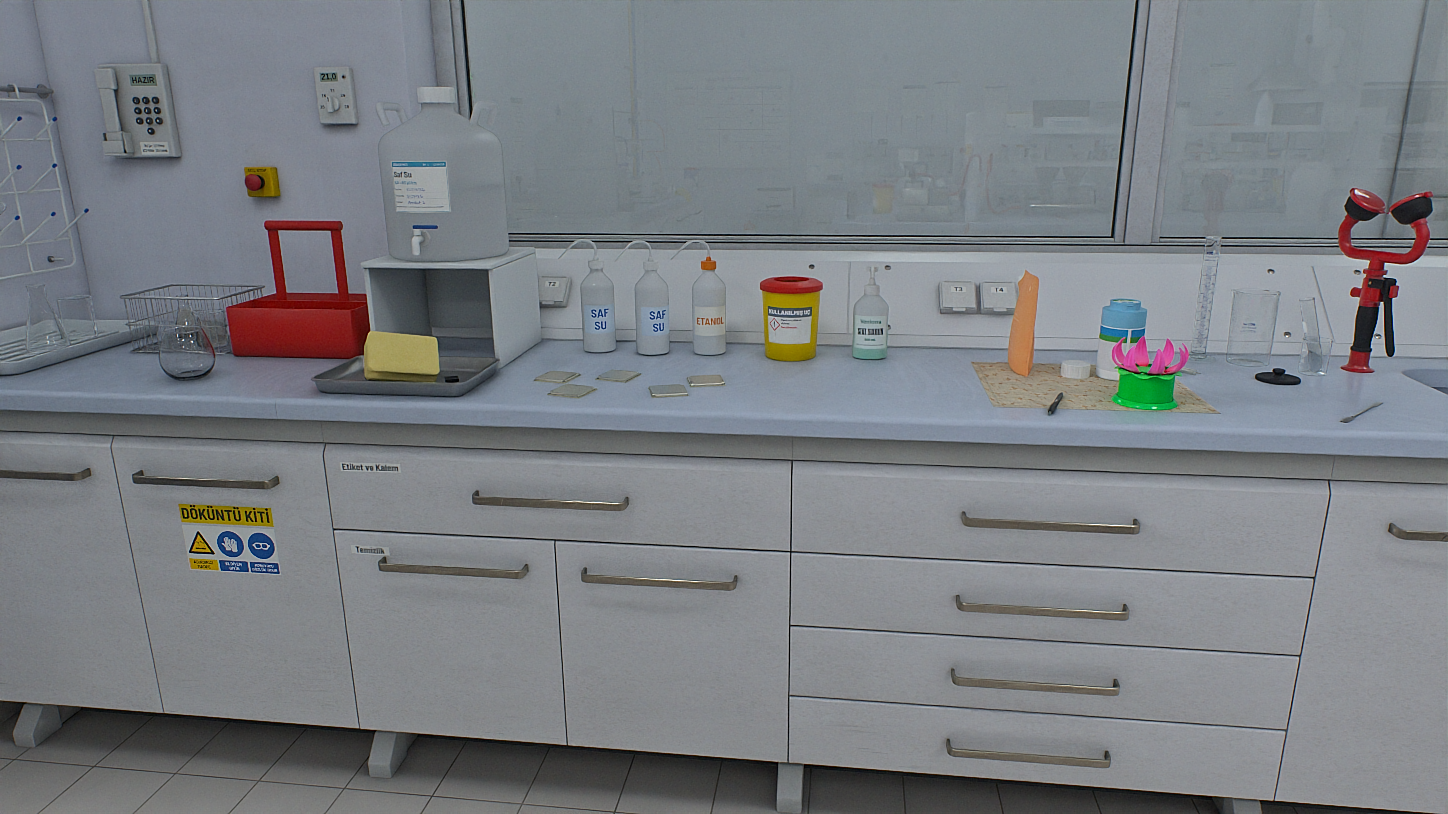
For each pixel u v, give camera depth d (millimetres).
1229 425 1548
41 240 2353
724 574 1766
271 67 2272
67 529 1938
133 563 1940
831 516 1705
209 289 2457
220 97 2310
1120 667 1711
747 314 2204
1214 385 1788
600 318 2066
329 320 2031
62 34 2319
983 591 1706
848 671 1788
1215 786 1752
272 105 2298
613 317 2090
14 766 2122
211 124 2332
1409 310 2037
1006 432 1583
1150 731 1739
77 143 2393
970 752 1764
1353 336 2017
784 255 2287
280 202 2365
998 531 1670
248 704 2001
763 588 1763
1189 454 1596
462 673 1906
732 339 2173
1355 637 1637
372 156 2300
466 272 2183
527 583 1828
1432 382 1910
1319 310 2059
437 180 1864
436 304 2214
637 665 1846
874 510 1691
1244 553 1622
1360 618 1627
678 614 1802
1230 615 1656
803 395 1745
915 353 2063
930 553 1699
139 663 2009
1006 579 1694
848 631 1765
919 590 1722
